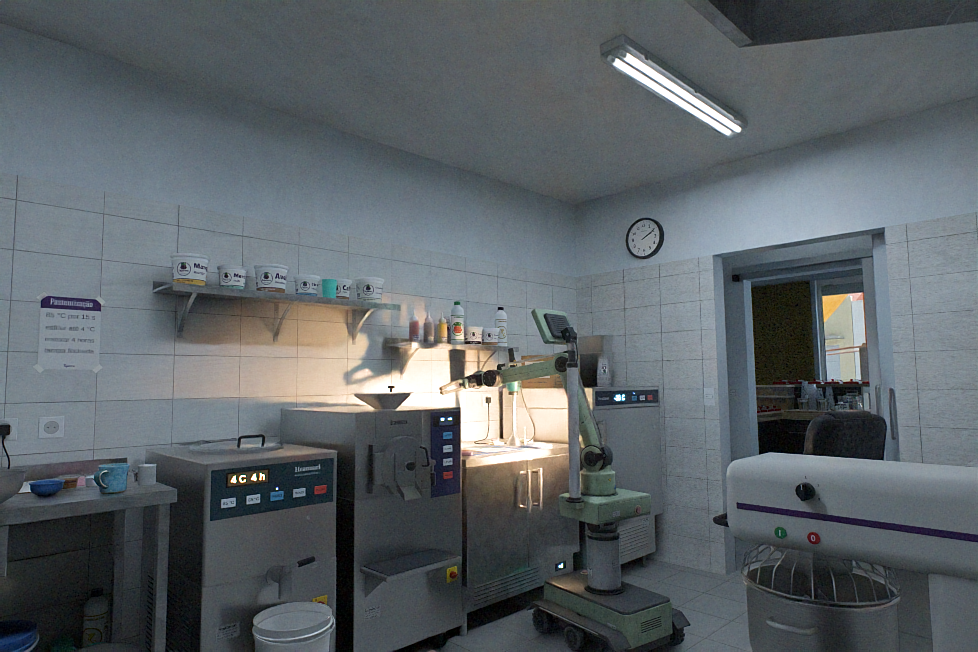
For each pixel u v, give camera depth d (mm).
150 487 2176
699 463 4098
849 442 3233
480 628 3132
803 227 3701
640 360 4461
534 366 3332
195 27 2458
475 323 4112
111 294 2619
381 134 3536
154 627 2091
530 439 3821
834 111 3295
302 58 2701
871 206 3447
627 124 3434
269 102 3119
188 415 2803
